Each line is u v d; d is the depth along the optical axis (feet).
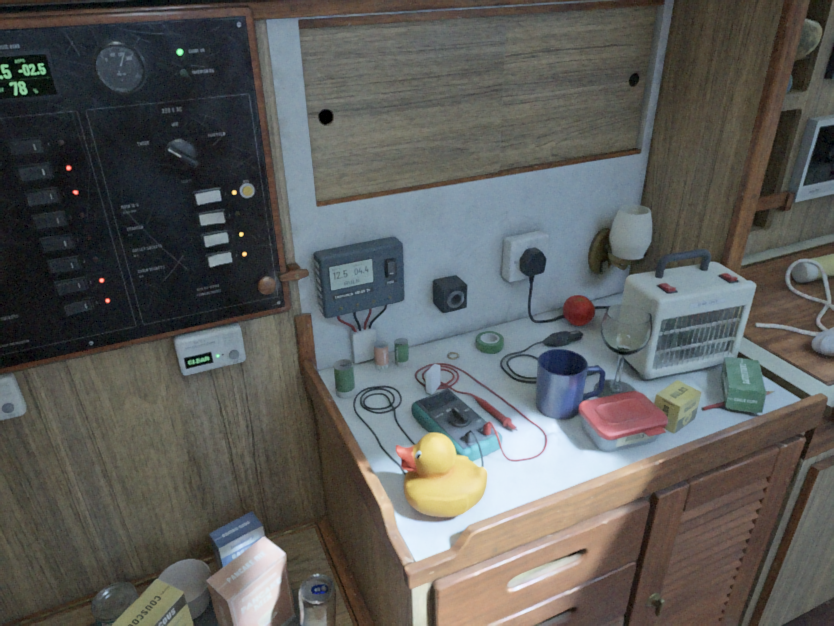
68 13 2.538
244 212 3.164
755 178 3.502
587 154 4.013
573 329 4.206
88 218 2.882
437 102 3.407
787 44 3.157
